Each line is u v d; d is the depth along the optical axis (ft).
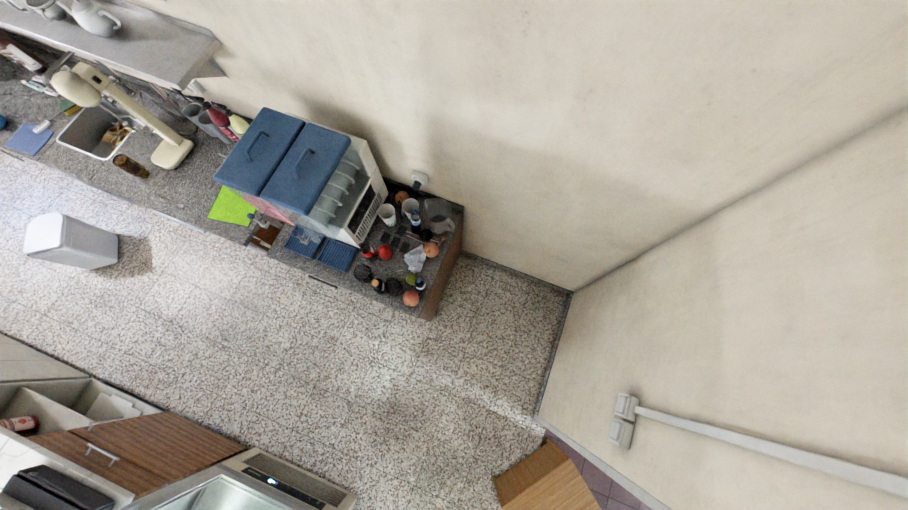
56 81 4.125
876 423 1.649
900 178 1.952
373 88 3.830
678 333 3.437
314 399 7.341
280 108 5.098
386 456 7.022
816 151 2.534
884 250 1.894
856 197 2.162
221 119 5.192
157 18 4.141
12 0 3.980
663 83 2.501
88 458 4.699
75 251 7.297
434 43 2.949
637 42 2.307
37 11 3.937
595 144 3.323
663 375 3.421
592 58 2.532
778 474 2.001
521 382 7.510
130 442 5.414
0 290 7.982
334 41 3.386
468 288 8.158
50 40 4.040
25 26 4.080
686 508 2.549
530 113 3.274
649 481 3.048
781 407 2.131
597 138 3.242
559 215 4.866
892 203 1.944
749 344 2.544
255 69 4.386
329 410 7.278
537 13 2.383
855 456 1.681
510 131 3.620
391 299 5.479
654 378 3.551
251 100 5.216
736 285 2.899
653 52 2.327
